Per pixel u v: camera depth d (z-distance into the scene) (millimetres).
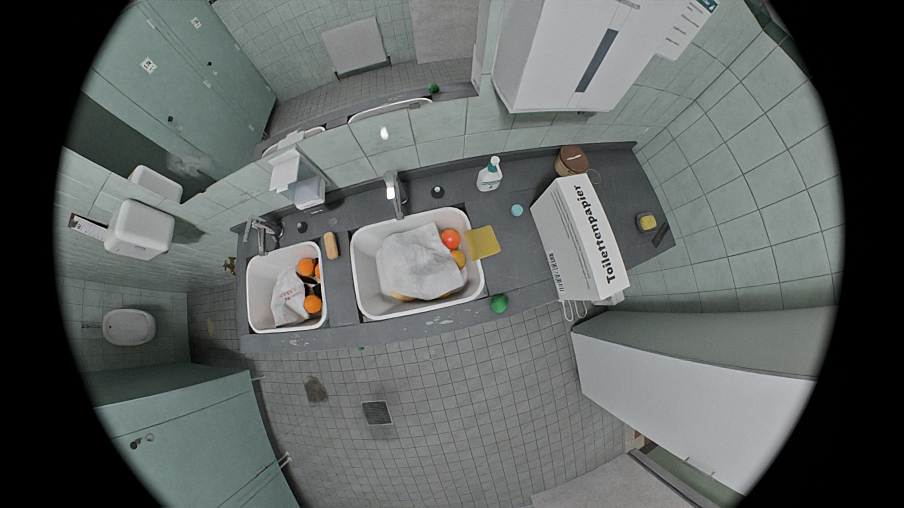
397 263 695
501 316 583
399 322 582
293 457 964
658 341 599
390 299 752
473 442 1088
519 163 734
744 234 358
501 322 1355
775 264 226
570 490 795
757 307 287
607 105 348
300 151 447
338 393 1195
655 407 481
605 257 423
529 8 181
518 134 611
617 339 821
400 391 1218
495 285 611
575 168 645
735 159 346
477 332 1339
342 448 1044
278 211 641
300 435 1051
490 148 660
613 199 692
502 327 1345
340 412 1147
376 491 917
